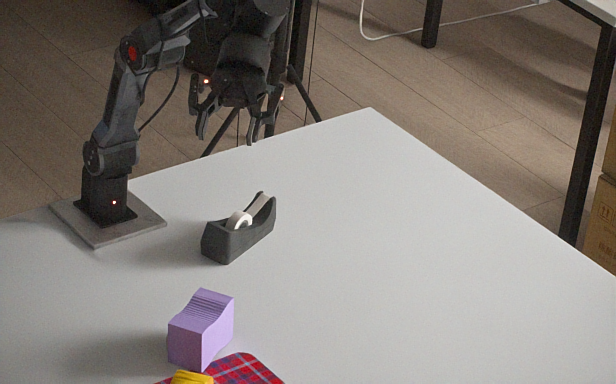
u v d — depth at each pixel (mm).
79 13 5440
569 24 5725
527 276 3203
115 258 3119
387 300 3097
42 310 2970
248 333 2976
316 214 3304
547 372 2969
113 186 3154
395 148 3536
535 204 4776
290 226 3262
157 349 2914
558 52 5548
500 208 3387
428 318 3064
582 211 4389
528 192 4825
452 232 3300
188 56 5189
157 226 3202
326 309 3056
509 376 2949
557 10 5803
